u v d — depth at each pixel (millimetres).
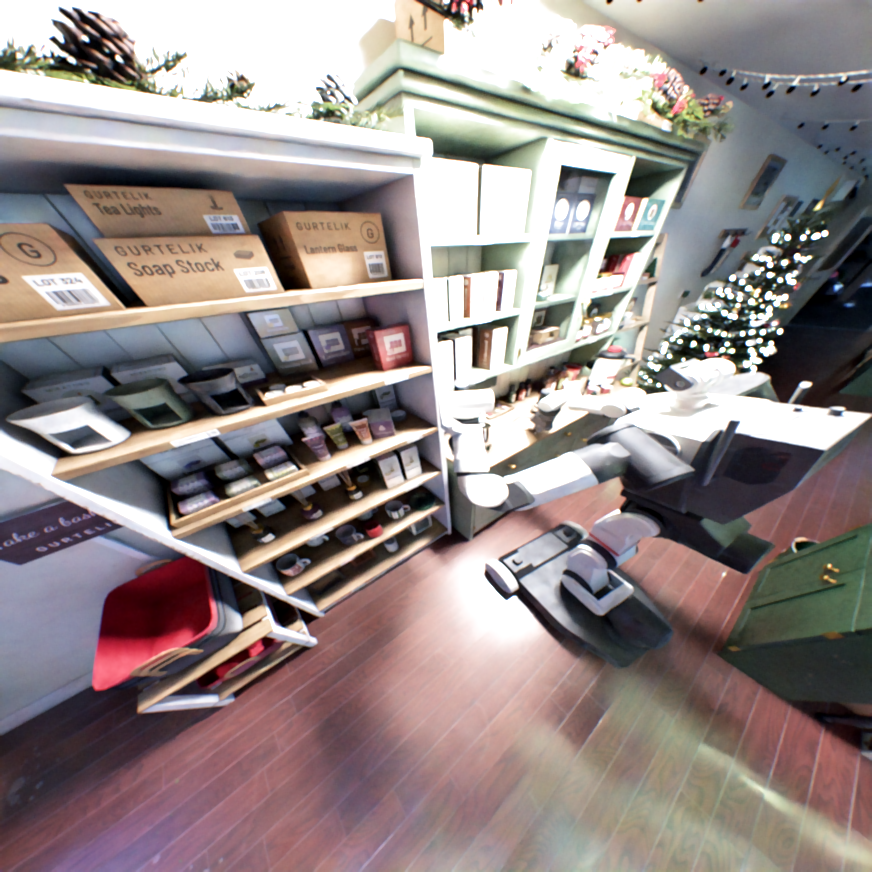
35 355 577
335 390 705
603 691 1093
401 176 522
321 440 837
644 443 483
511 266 987
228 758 1002
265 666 1146
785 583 1146
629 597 1163
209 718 1095
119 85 333
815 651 854
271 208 650
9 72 265
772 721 999
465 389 637
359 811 888
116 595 934
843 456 2140
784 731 977
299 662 1232
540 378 1874
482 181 717
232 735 1051
